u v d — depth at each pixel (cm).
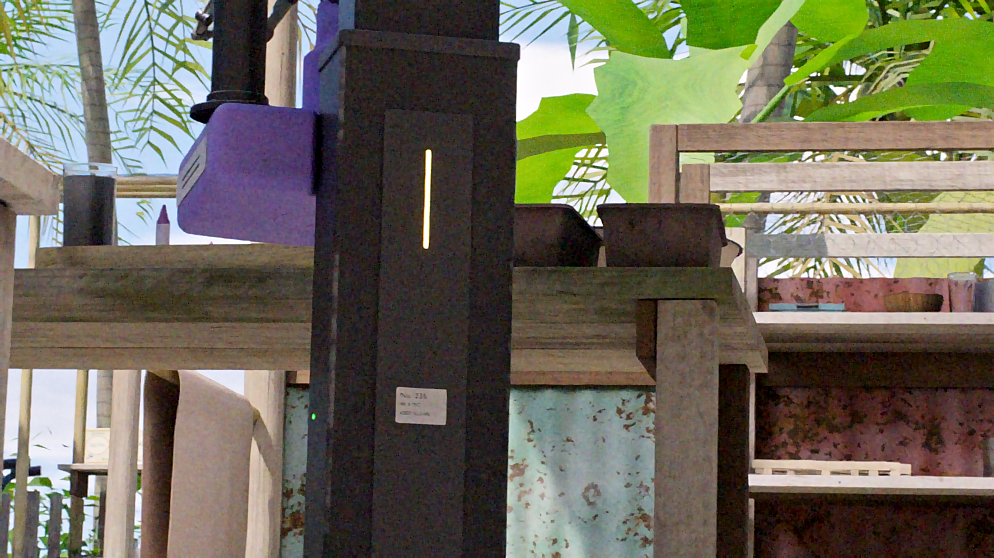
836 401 608.3
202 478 562.3
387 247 266.3
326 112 274.1
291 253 319.5
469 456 265.3
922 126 747.5
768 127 753.2
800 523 605.1
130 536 517.2
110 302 326.2
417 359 265.4
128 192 935.3
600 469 613.8
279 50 630.2
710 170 753.7
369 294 265.5
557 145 989.2
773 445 609.2
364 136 267.7
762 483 567.1
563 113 1055.0
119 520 516.5
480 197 269.3
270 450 616.1
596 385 614.9
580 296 314.4
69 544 917.7
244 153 274.2
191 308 329.2
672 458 311.1
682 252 315.4
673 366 312.7
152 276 320.7
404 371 264.9
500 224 269.4
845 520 604.0
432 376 265.5
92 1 3014.9
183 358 370.1
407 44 269.7
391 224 266.7
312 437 270.4
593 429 614.7
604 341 347.1
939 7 2285.3
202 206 285.8
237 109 274.9
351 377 263.9
